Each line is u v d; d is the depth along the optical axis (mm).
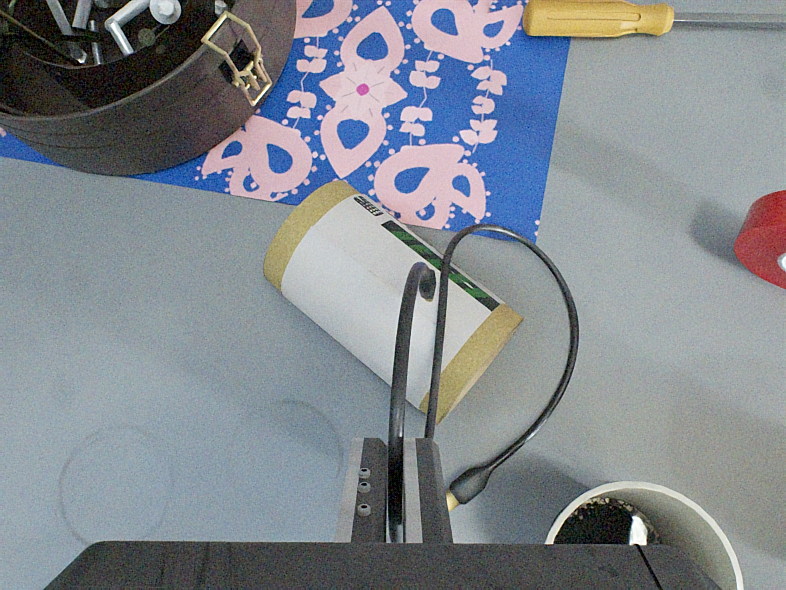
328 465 330
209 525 329
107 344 359
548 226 347
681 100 355
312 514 325
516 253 345
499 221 349
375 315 279
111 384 353
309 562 91
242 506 330
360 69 381
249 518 328
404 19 386
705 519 232
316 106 378
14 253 379
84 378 356
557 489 315
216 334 353
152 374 352
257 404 342
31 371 360
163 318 359
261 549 93
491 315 278
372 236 288
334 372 341
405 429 330
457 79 372
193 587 86
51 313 367
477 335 271
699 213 339
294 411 338
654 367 323
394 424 150
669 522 265
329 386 339
